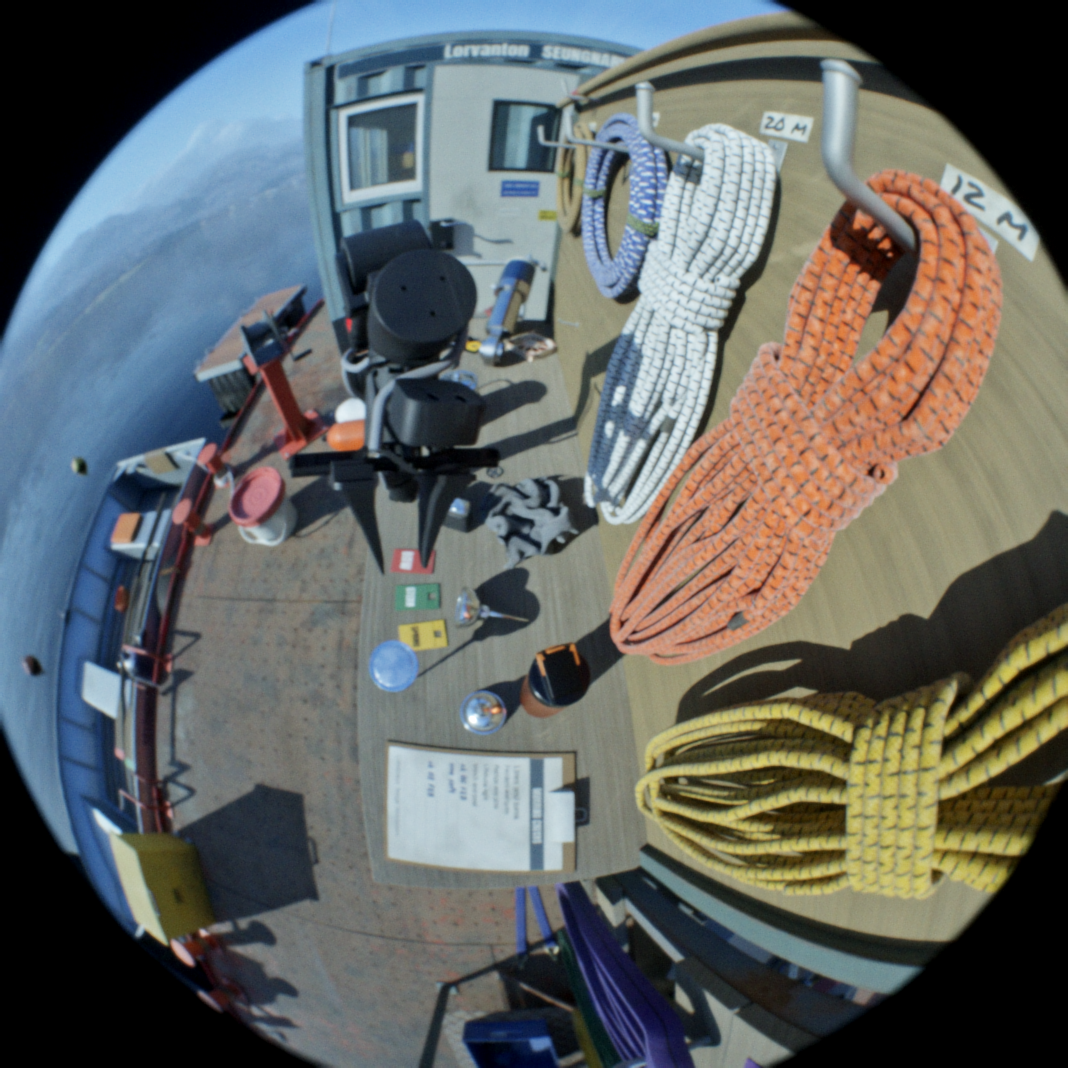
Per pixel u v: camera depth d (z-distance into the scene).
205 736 0.976
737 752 0.199
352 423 1.735
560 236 0.929
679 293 0.244
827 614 0.202
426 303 0.172
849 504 0.133
